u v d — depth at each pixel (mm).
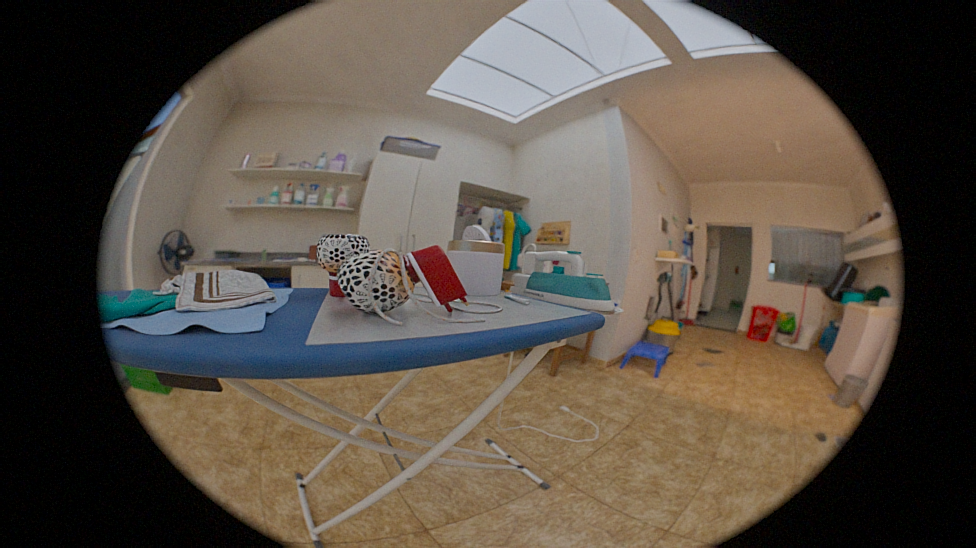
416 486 435
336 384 1038
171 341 52
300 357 116
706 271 3613
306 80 733
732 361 1415
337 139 1406
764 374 1009
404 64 886
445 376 1388
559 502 382
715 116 984
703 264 2808
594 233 1721
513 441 777
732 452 393
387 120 1602
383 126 1606
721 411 755
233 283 217
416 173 1516
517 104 1726
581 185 1781
